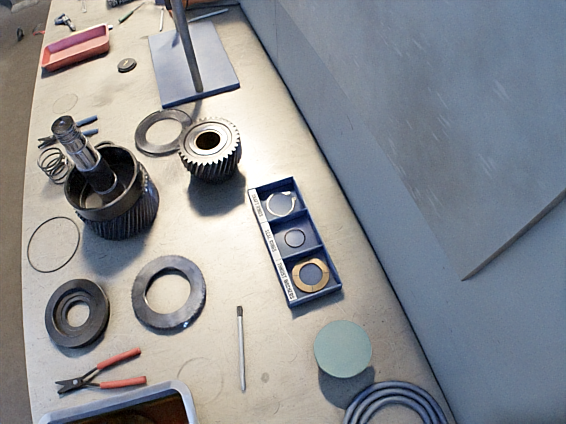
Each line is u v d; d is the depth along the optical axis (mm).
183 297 681
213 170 721
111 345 637
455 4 271
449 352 523
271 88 951
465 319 454
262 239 735
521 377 358
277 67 986
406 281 611
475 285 411
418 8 320
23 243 749
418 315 601
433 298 530
